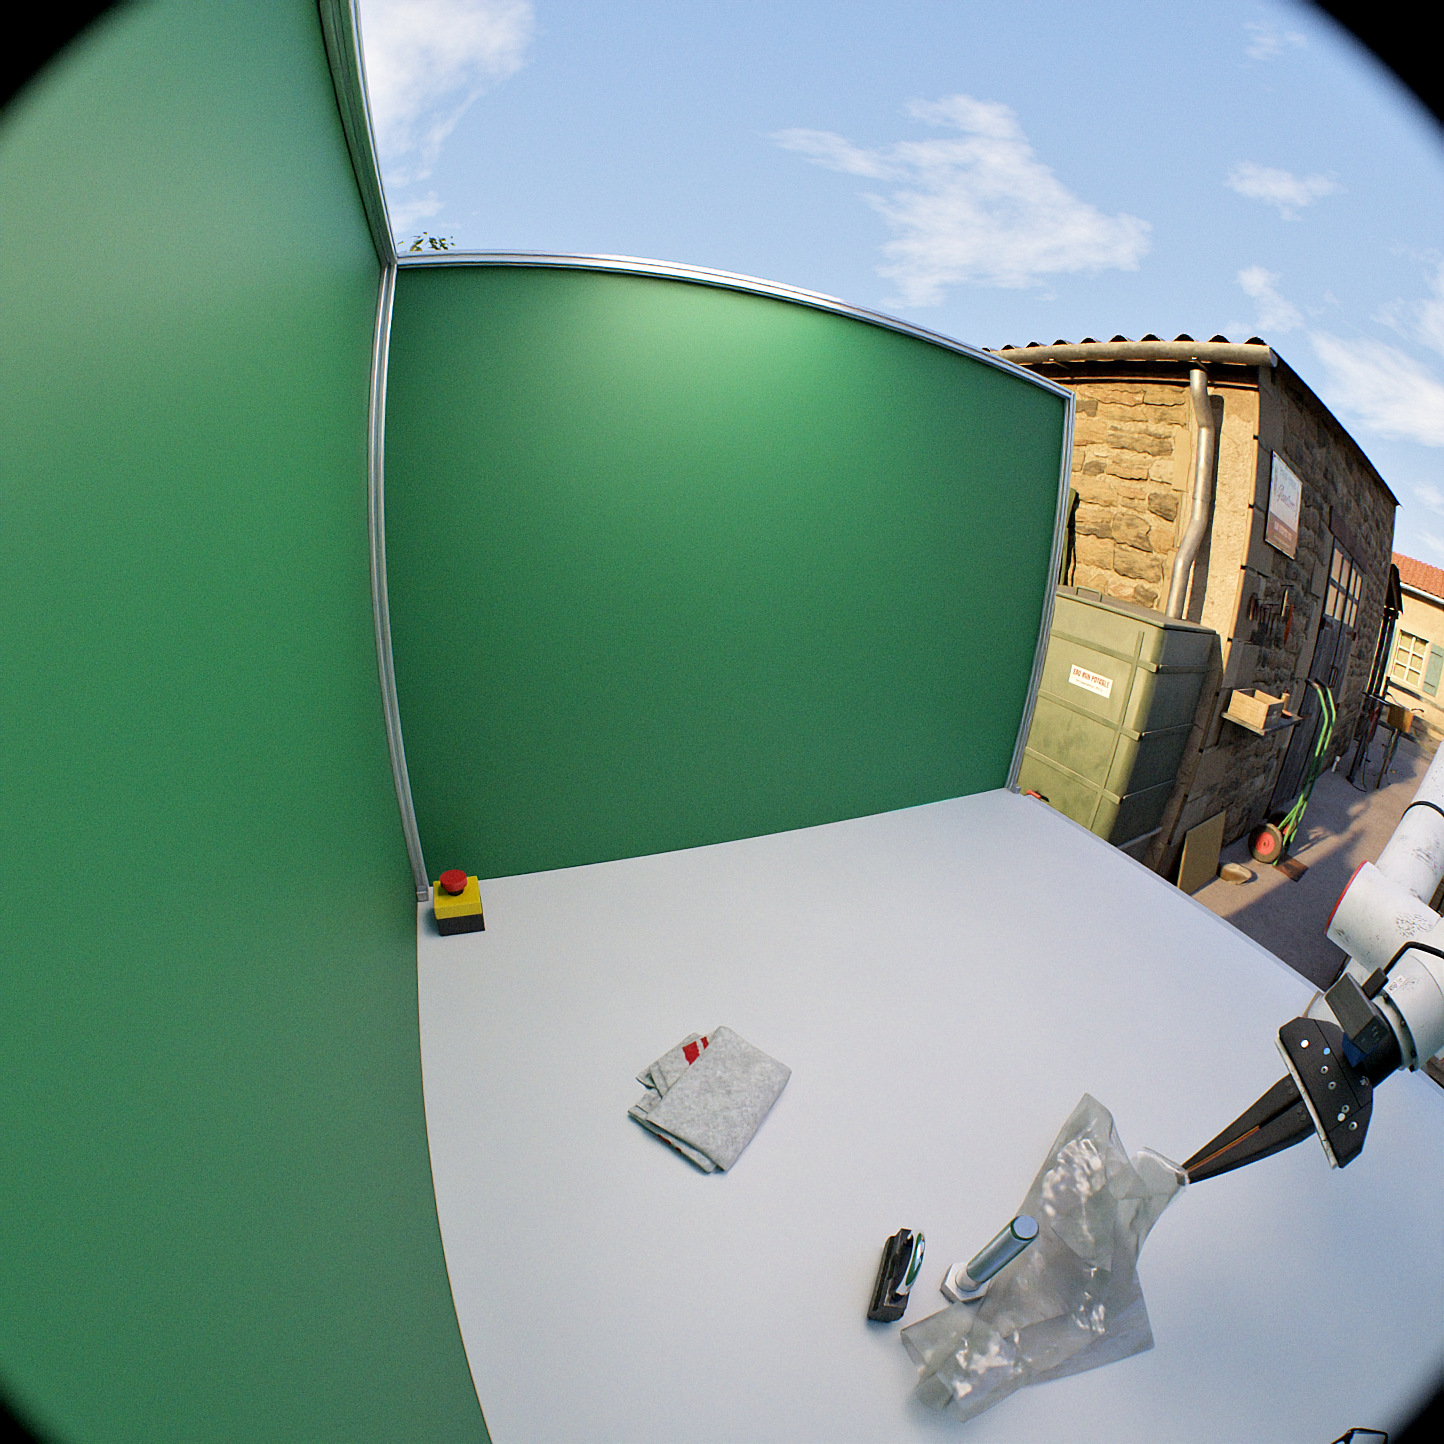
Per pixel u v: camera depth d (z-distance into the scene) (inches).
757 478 33.62
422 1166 17.30
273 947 9.97
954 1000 29.06
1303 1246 10.76
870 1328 13.66
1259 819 121.59
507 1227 16.76
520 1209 17.58
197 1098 5.34
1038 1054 25.10
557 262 23.63
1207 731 80.77
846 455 35.05
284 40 3.07
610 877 38.37
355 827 20.06
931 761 48.38
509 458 28.05
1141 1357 9.84
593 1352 12.67
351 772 20.49
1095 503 95.13
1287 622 83.42
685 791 40.24
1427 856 10.15
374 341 22.01
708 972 30.92
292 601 13.71
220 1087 6.11
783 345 30.62
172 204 3.41
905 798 48.81
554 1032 26.22
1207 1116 19.42
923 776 48.67
